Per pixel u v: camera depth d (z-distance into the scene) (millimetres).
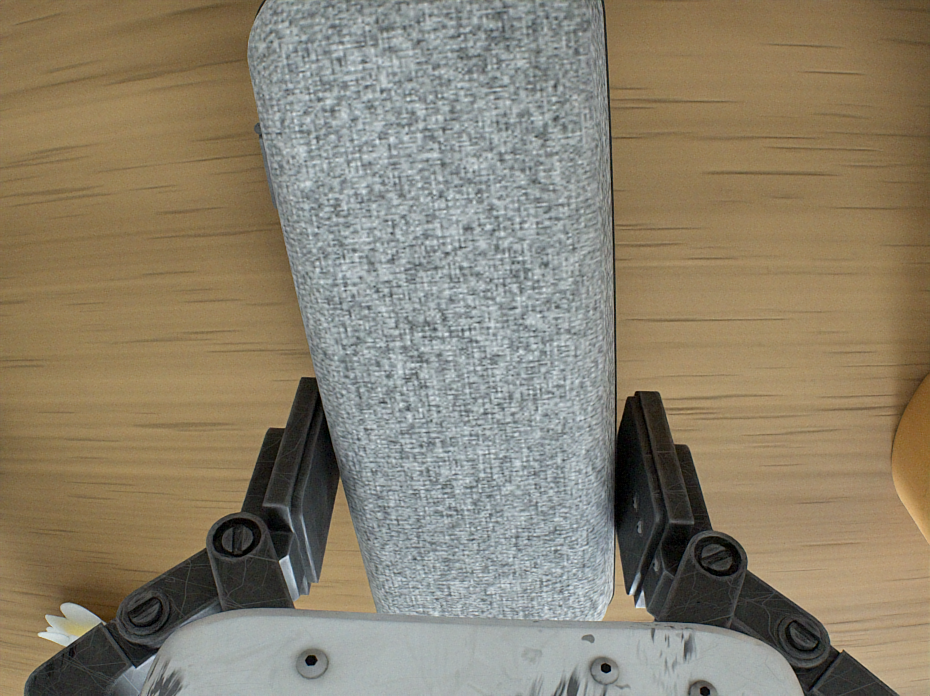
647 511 136
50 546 227
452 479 140
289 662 91
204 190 160
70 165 159
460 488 141
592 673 91
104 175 160
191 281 172
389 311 123
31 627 254
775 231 154
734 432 181
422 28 100
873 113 139
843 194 148
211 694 87
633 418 152
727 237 156
